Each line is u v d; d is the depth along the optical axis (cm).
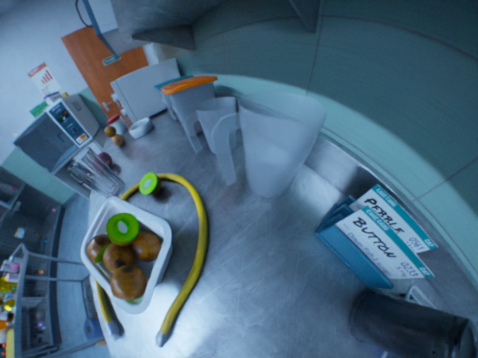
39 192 68.2
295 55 15.9
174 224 21.7
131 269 11.5
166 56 55.8
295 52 15.4
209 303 14.2
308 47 13.2
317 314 12.0
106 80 85.0
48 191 84.1
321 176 26.9
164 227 15.0
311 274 15.9
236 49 23.3
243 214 22.6
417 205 11.1
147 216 15.9
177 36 25.5
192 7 13.6
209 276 16.6
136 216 16.7
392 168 13.6
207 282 16.1
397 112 9.3
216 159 31.2
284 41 15.0
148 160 33.2
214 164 30.2
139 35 18.2
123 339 8.2
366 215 11.0
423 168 8.8
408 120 8.4
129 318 10.8
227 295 15.0
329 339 9.2
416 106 6.6
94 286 12.5
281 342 10.2
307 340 9.8
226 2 13.5
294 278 15.9
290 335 10.7
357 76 11.1
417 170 9.8
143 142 40.2
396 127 10.4
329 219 20.2
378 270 10.6
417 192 10.6
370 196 13.5
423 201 9.9
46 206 83.9
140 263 16.9
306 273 16.1
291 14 10.2
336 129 19.7
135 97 42.2
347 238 14.2
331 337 9.3
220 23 19.2
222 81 36.4
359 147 17.6
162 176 27.1
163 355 8.2
